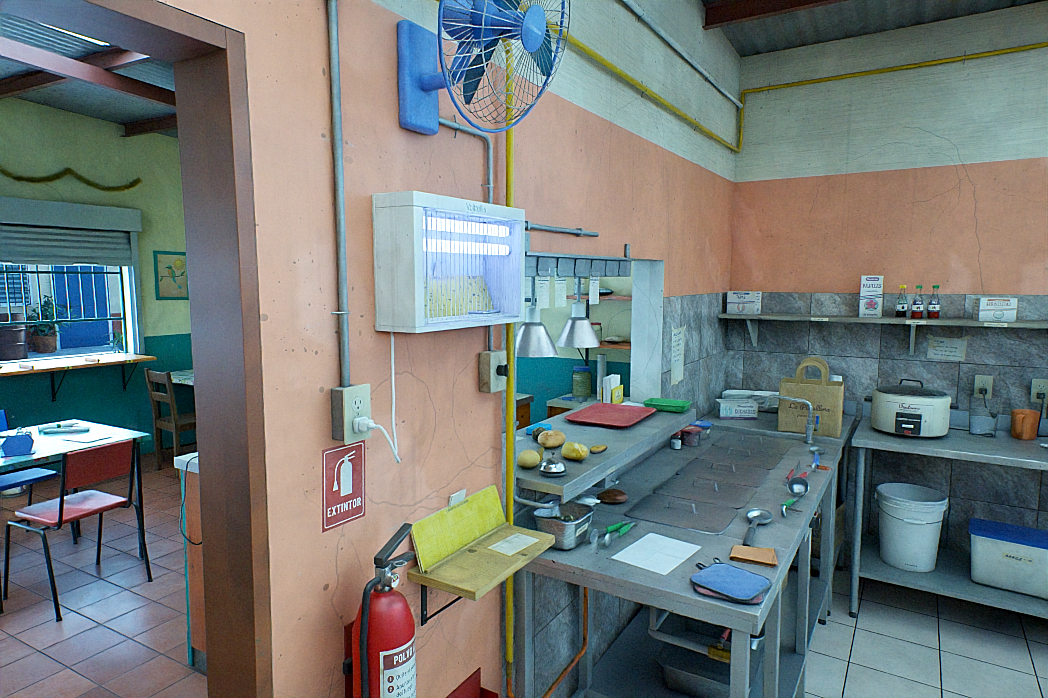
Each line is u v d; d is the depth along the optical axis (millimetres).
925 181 3456
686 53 2938
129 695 2689
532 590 2106
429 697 1675
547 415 4327
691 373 3453
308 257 1256
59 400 5594
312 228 1260
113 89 4200
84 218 5510
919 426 3142
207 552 1264
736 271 3985
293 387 1245
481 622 1860
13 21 3753
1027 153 3241
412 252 1345
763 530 2085
